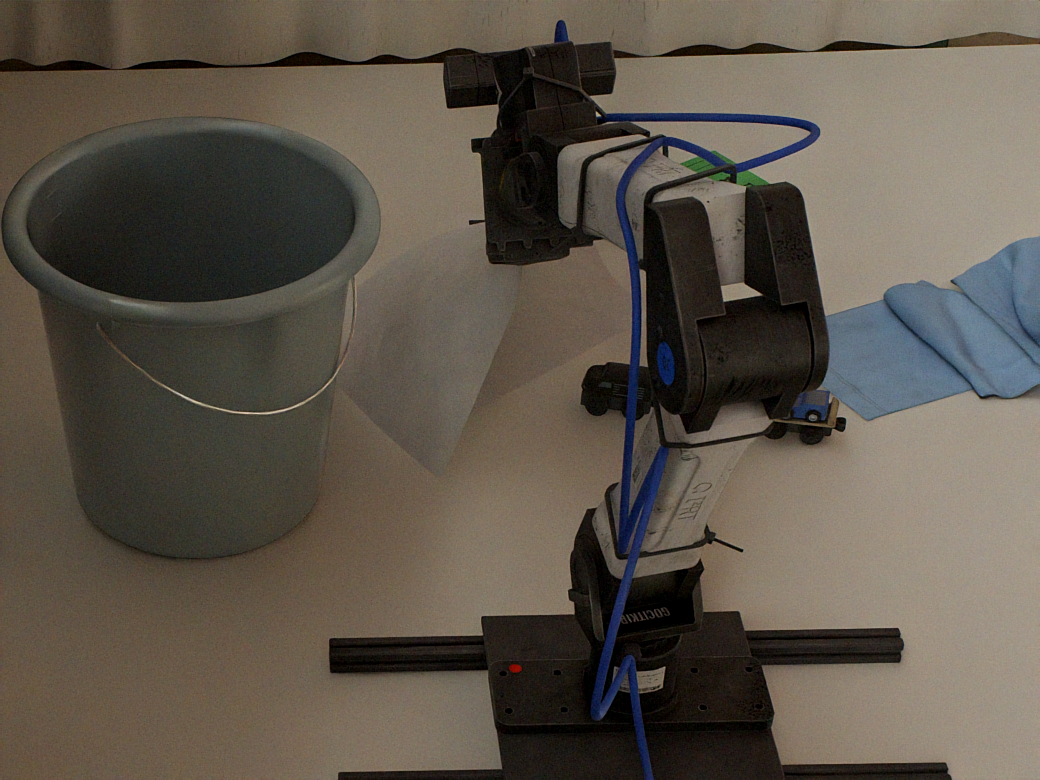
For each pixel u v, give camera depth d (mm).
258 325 1706
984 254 2197
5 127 2412
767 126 2385
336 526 1908
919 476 1945
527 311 2120
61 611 1833
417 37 2494
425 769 1693
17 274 2202
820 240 2222
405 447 1974
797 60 2487
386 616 1822
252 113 2426
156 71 2498
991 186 2288
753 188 1401
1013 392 2026
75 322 1735
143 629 1815
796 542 1883
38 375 2077
